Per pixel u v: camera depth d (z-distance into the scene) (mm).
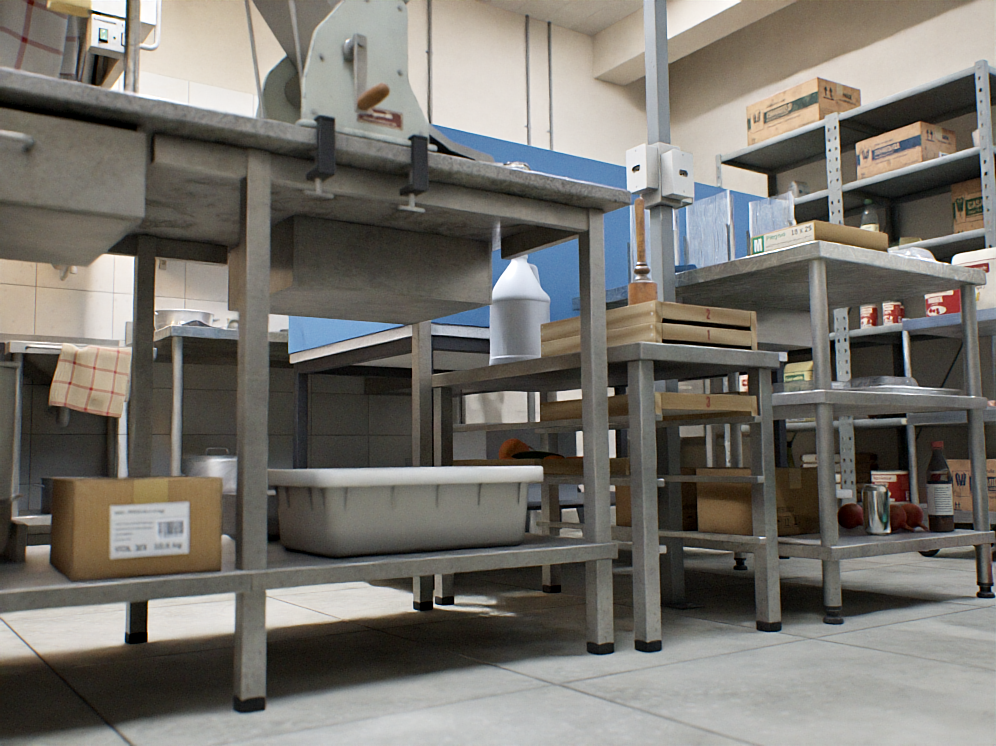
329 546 1614
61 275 3847
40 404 3868
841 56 5009
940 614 2229
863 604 2393
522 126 5394
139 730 1346
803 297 2715
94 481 1367
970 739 1253
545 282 2913
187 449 4182
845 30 4996
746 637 1979
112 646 1971
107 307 4046
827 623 2119
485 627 2137
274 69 1734
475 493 1756
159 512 1406
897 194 4603
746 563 3345
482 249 2176
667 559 2415
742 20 4994
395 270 2044
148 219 1950
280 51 4601
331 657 1832
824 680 1591
